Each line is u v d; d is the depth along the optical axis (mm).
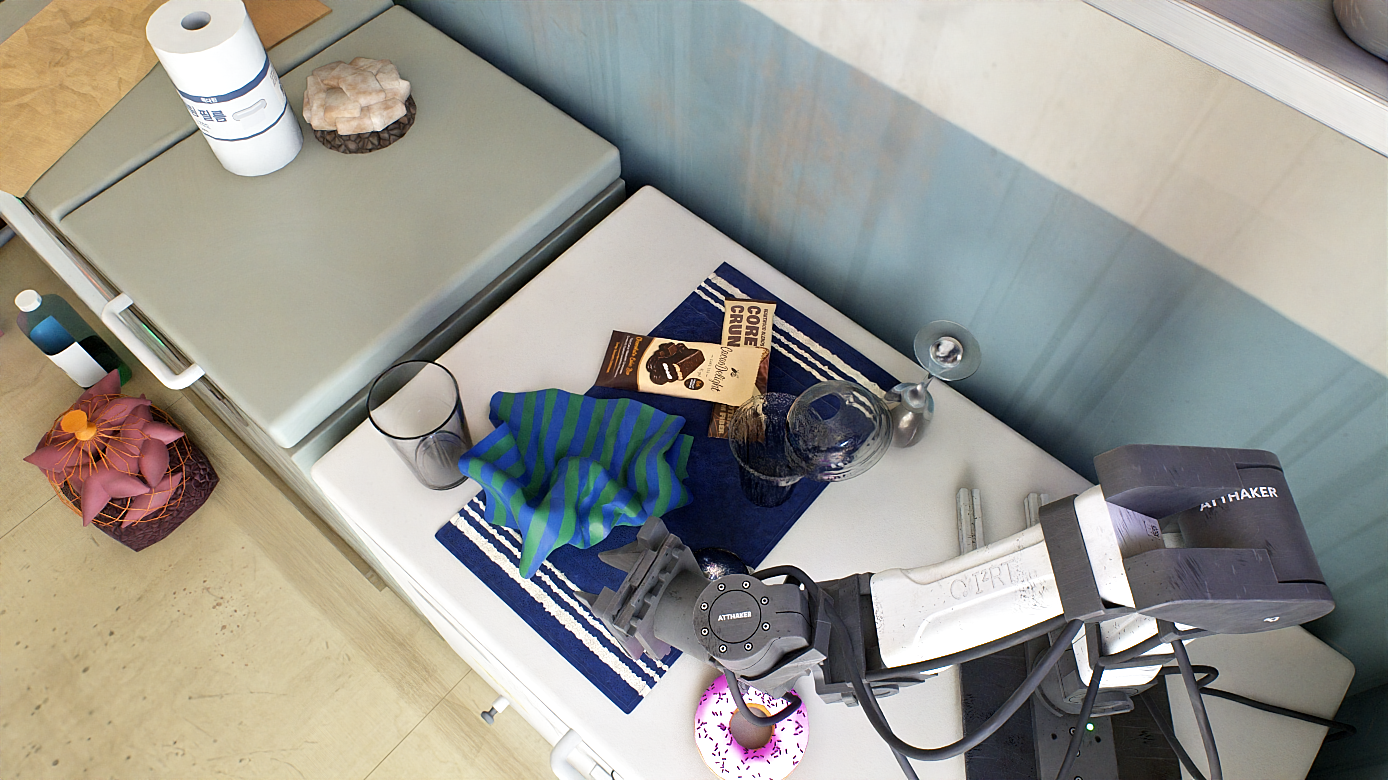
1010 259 934
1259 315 777
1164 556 466
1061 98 767
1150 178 761
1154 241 800
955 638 573
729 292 1091
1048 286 924
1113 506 504
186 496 1794
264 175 1136
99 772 1590
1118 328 897
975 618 552
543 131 1182
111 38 1257
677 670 872
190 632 1718
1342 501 850
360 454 979
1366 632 942
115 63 1233
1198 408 896
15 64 1230
